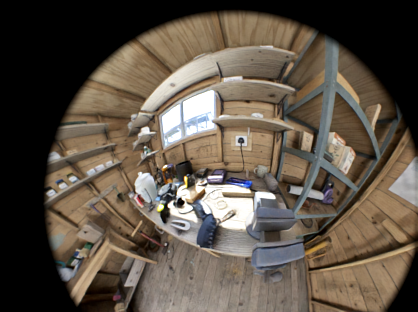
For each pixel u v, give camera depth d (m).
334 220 0.286
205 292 0.363
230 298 0.326
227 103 0.252
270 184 0.377
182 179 0.514
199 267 0.643
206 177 0.553
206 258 0.766
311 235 0.589
